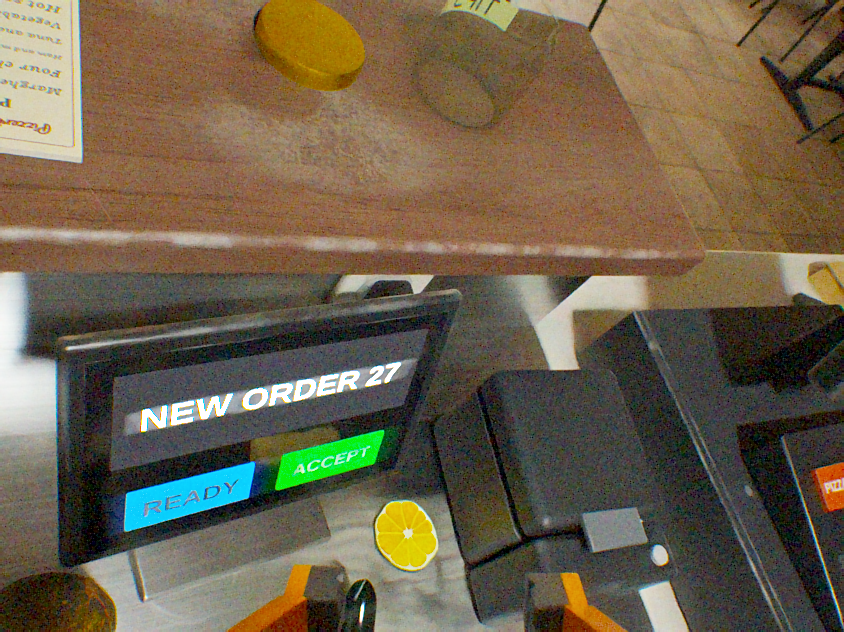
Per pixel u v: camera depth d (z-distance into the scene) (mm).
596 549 555
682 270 676
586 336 868
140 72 459
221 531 545
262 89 502
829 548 667
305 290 605
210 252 428
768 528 690
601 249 595
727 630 678
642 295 961
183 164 438
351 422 502
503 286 713
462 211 536
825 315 947
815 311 940
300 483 513
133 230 400
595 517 570
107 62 450
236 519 500
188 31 497
